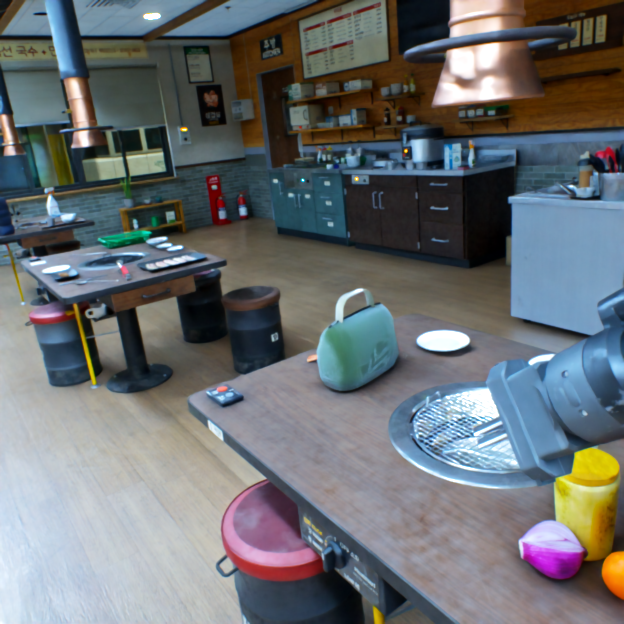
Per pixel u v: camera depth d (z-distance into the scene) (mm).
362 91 5906
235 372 3241
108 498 2202
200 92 8203
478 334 1561
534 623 678
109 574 1810
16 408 3068
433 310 3920
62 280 2713
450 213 4771
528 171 4872
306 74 6963
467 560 783
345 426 1160
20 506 2210
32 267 3116
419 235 5146
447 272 4813
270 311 3111
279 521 1300
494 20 832
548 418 509
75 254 3370
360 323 1311
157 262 2877
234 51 8277
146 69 7665
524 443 531
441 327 1639
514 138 4901
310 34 6703
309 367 1460
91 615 1659
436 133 5173
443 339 1536
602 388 443
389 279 4779
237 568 1241
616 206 2830
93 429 2753
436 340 1534
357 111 6131
